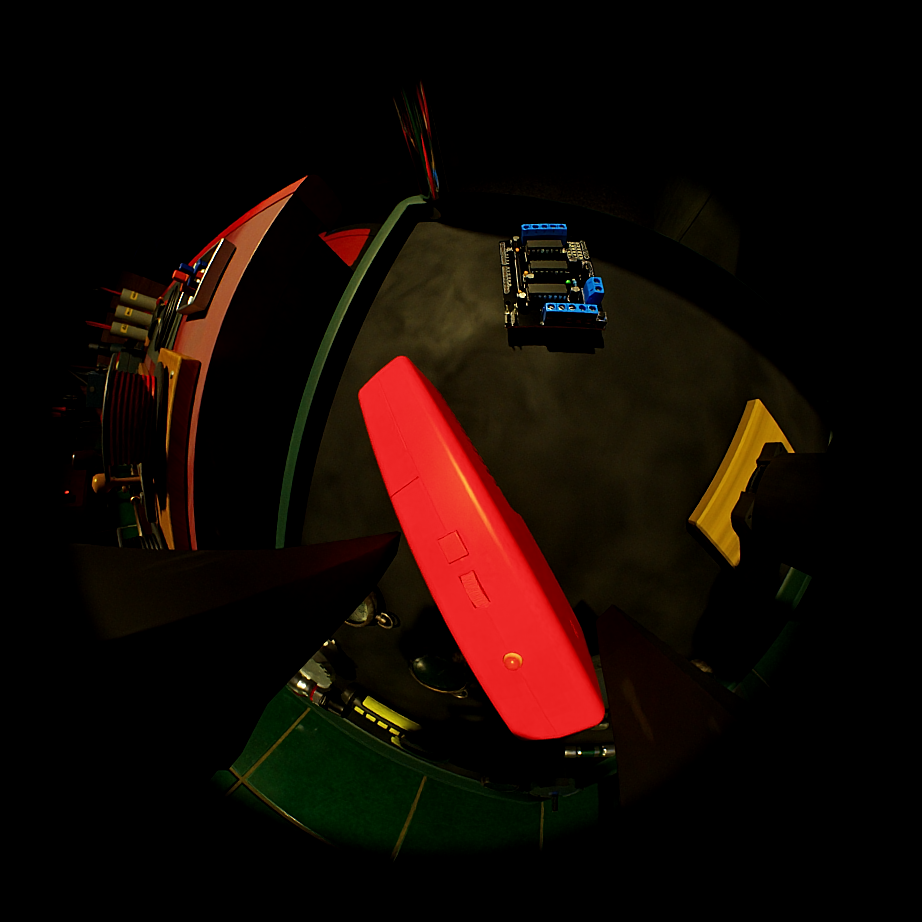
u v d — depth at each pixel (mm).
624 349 87
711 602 75
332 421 139
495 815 97
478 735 130
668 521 86
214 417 105
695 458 80
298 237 91
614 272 82
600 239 79
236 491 147
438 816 94
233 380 108
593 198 579
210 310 91
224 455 121
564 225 69
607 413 94
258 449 157
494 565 50
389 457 71
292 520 148
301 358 160
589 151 477
